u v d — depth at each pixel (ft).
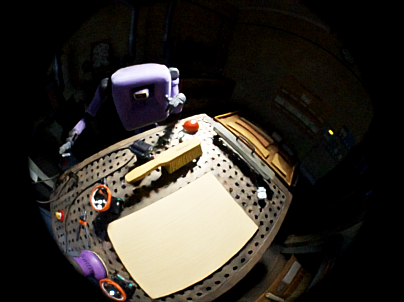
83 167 0.868
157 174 1.207
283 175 1.927
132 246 0.534
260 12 2.194
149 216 0.808
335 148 3.042
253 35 4.119
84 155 3.000
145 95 1.686
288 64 3.775
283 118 5.887
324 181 5.446
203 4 2.183
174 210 0.917
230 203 1.070
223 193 1.143
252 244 0.782
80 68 1.409
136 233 0.646
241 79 7.115
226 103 9.430
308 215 2.667
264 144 2.455
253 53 5.123
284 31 2.344
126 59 2.832
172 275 0.429
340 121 2.329
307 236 1.652
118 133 4.948
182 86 4.962
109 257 0.334
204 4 2.196
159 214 0.851
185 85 4.971
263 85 5.996
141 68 1.571
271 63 4.636
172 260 0.554
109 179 0.962
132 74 1.350
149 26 2.380
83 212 0.509
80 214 0.467
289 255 1.895
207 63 6.652
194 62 5.997
